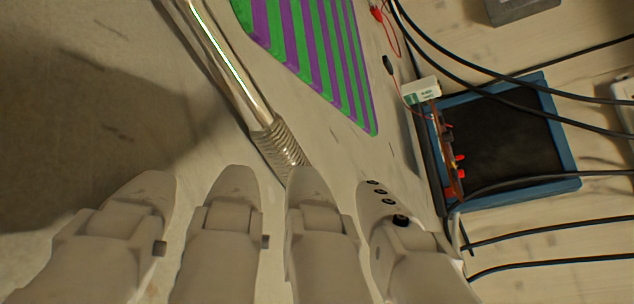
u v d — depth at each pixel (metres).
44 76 0.097
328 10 0.317
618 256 0.478
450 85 0.735
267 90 0.198
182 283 0.064
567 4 0.679
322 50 0.277
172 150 0.129
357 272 0.074
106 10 0.120
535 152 0.516
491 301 0.628
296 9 0.253
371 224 0.102
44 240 0.087
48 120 0.095
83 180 0.099
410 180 0.444
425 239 0.091
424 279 0.075
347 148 0.283
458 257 0.085
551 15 0.687
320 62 0.267
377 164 0.341
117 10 0.124
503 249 0.637
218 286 0.062
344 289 0.067
